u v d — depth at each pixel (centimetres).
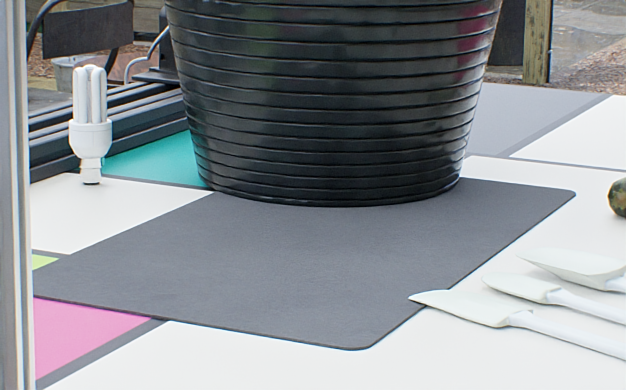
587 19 987.6
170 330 117.9
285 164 152.2
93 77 158.3
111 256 135.8
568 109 207.0
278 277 130.7
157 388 106.2
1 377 98.1
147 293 125.8
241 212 151.2
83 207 153.0
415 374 109.7
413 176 154.7
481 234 144.9
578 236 145.7
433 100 152.2
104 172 167.5
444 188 159.3
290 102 149.3
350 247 139.9
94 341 115.2
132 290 126.5
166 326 118.8
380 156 151.9
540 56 751.0
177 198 157.1
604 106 209.5
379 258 136.7
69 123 160.2
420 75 150.2
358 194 153.1
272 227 146.0
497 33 800.1
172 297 124.9
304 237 142.8
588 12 1022.2
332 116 149.4
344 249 139.2
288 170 152.4
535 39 750.2
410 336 117.5
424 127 152.9
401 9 146.1
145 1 856.2
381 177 153.0
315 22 145.5
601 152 181.5
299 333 117.0
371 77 148.3
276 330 117.6
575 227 148.8
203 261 134.9
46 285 127.4
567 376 109.8
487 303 122.2
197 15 151.2
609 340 114.9
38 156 162.2
